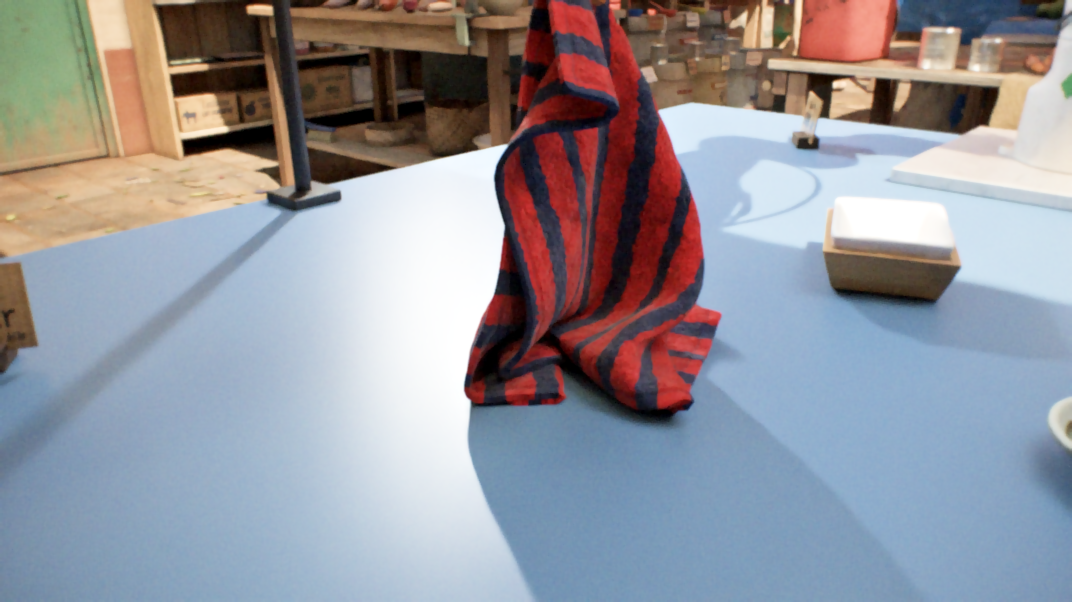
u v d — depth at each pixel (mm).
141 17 4072
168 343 569
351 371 527
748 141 1181
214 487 412
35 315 617
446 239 776
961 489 404
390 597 339
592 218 515
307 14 3157
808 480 412
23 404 491
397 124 3641
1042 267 691
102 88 4225
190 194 3605
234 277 688
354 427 463
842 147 1137
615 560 359
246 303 635
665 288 520
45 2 3965
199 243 772
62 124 4153
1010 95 1628
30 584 348
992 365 526
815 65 1898
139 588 345
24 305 533
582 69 412
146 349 560
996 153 1014
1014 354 541
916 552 362
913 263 607
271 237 787
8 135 3986
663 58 3465
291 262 721
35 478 420
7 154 4003
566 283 478
